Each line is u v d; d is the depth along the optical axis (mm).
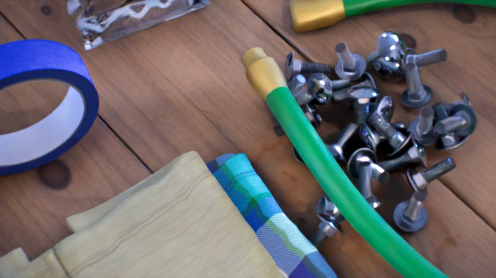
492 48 862
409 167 810
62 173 859
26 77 790
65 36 916
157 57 896
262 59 827
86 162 861
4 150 855
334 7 874
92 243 804
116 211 811
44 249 832
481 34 869
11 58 790
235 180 819
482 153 824
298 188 829
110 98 884
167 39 902
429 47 870
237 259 774
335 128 848
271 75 819
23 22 927
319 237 796
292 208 822
